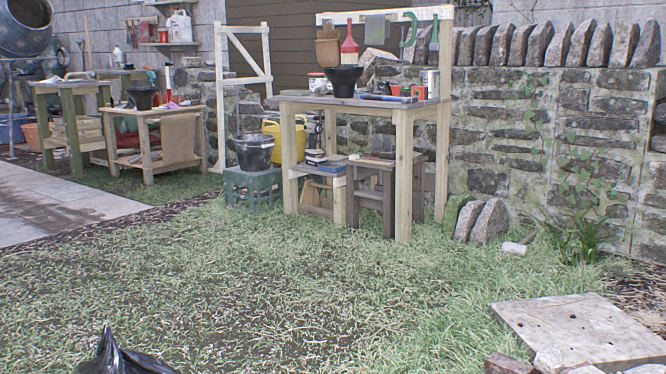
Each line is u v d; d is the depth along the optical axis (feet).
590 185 8.308
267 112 13.507
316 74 10.079
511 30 9.383
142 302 6.957
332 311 6.610
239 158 10.463
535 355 5.433
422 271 7.724
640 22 8.864
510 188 9.213
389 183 8.631
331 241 8.778
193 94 14.374
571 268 7.714
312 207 10.010
